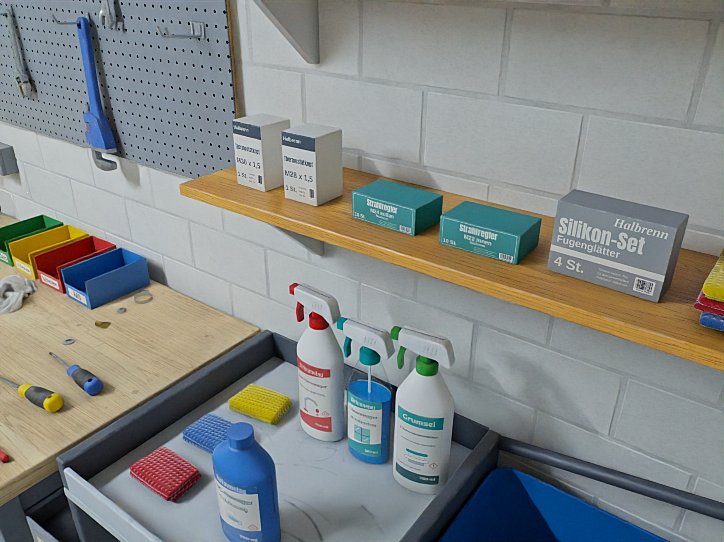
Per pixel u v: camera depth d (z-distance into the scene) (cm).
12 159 184.3
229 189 99.2
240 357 125.1
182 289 157.1
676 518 96.8
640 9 74.0
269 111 116.1
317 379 104.7
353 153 108.1
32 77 158.0
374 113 102.1
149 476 99.5
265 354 131.4
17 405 115.7
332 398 106.0
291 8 96.2
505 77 86.9
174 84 126.1
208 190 98.7
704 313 63.6
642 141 79.2
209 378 119.3
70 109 152.9
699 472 91.5
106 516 93.4
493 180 93.9
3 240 172.4
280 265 130.8
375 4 94.6
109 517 92.7
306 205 93.3
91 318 143.3
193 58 119.9
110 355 130.3
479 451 100.6
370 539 92.4
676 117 75.8
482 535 107.1
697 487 92.6
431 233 84.4
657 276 66.9
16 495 101.1
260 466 83.8
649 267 67.1
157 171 144.5
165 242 153.7
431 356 89.6
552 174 87.9
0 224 191.7
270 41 109.6
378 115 101.8
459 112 92.9
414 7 90.9
